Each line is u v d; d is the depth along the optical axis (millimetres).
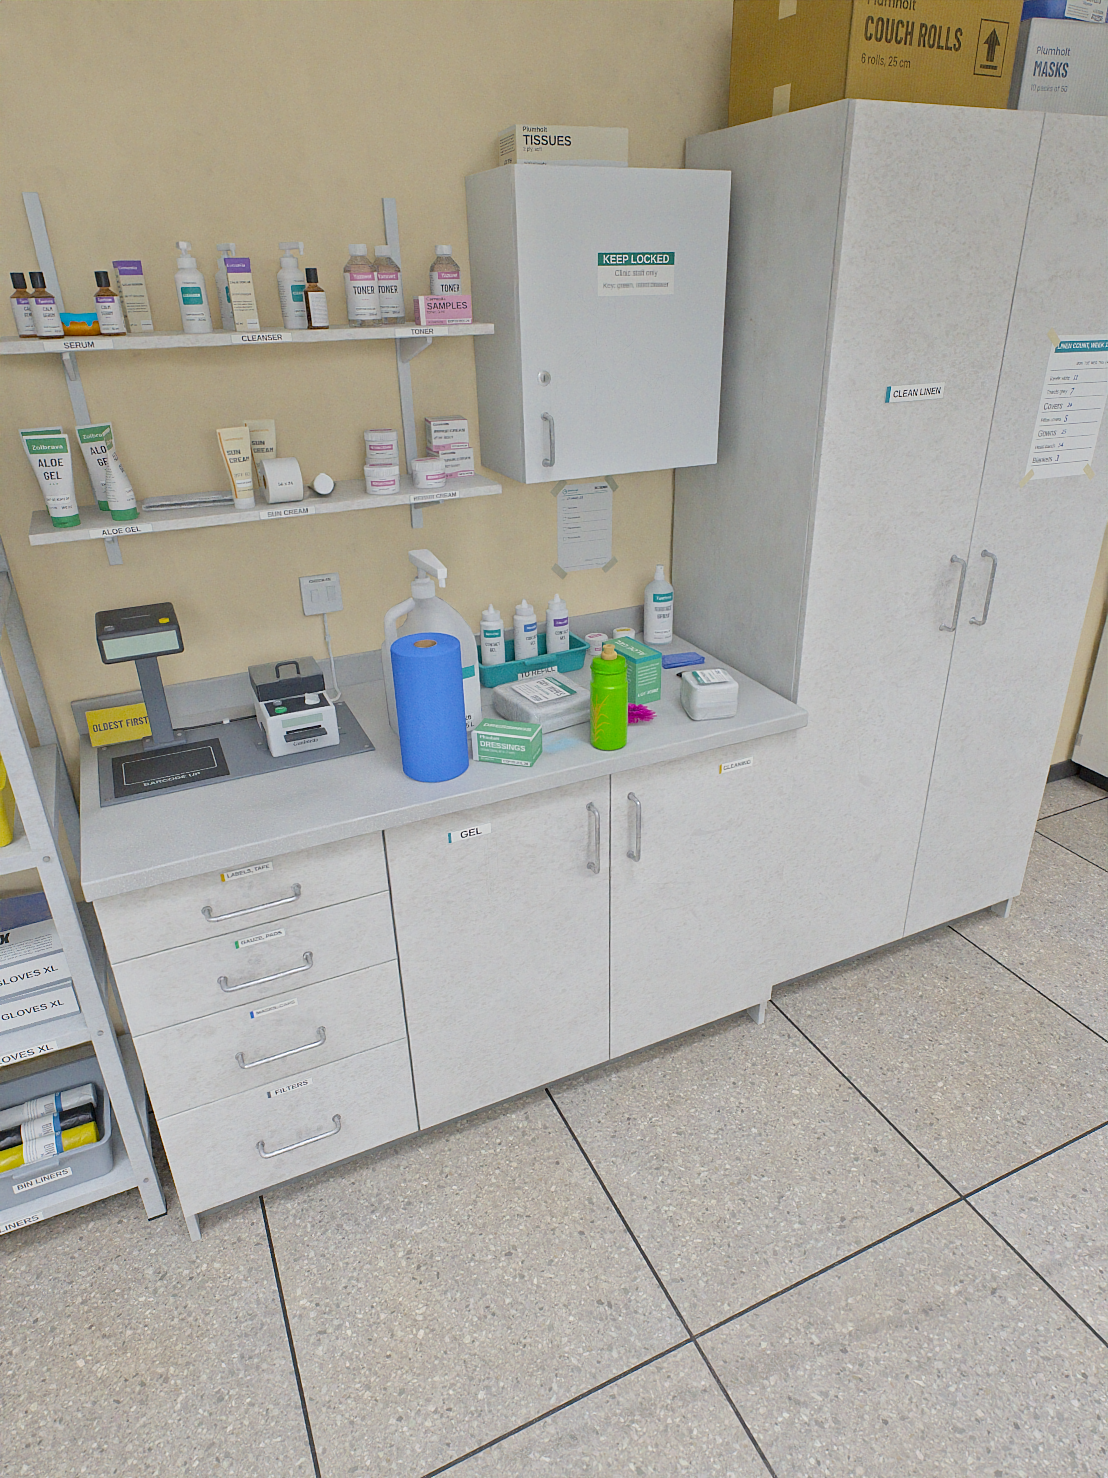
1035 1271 1813
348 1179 2024
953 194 1728
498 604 2271
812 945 2421
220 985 1669
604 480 2263
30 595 1830
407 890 1762
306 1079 1832
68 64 1549
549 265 1754
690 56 1966
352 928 1743
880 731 2213
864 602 2030
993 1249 1855
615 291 1827
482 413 2039
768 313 1882
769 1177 2011
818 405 1805
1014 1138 2091
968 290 1826
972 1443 1548
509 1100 2205
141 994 1610
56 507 1615
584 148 1772
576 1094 2224
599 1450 1548
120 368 1747
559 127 1743
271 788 1731
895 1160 2044
